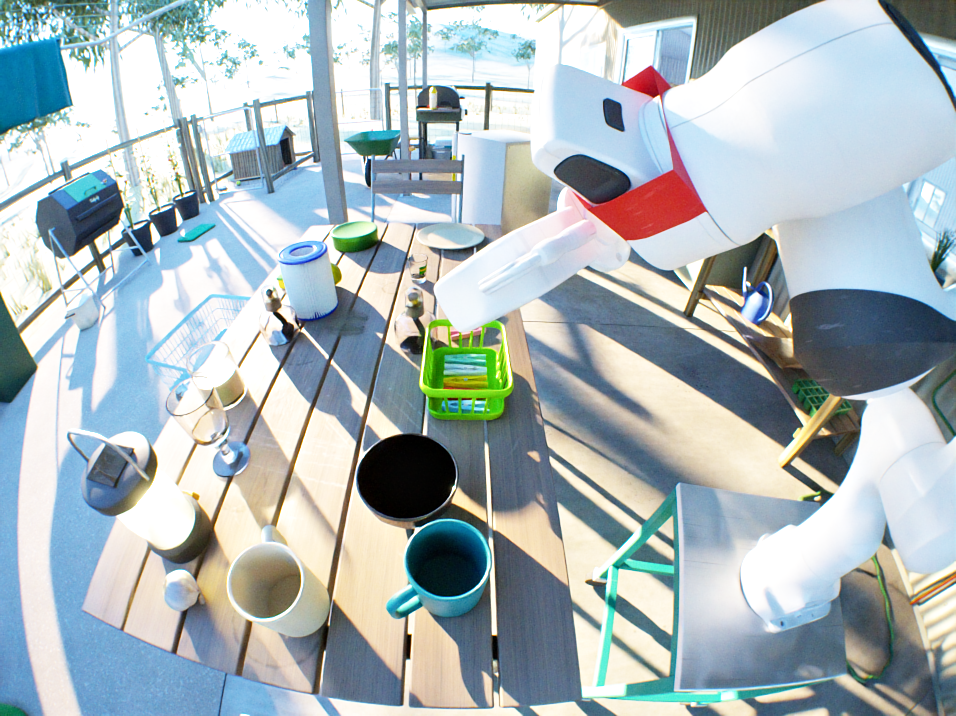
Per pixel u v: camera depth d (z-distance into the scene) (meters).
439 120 3.636
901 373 0.102
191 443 0.500
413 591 0.302
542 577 0.384
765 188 0.112
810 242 0.139
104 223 2.095
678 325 2.056
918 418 0.227
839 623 0.348
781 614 0.369
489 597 0.368
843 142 0.074
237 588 0.285
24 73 0.466
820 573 0.318
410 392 0.604
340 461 0.500
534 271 0.178
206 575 0.353
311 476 0.478
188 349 1.793
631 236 0.167
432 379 0.616
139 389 1.542
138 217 4.064
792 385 1.361
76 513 0.981
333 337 0.709
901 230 0.096
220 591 0.342
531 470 0.497
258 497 0.446
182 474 0.464
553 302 2.181
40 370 1.595
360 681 0.290
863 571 0.826
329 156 1.397
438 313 0.776
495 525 0.436
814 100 0.074
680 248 0.160
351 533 0.420
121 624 0.275
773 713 0.565
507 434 0.544
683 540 0.528
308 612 0.293
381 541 0.415
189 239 3.003
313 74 1.159
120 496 0.261
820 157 0.085
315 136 5.144
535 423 0.561
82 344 1.814
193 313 1.634
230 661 0.282
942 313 0.087
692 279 2.206
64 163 1.865
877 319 0.107
